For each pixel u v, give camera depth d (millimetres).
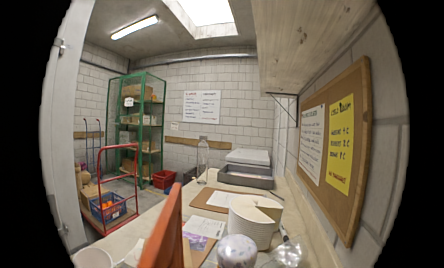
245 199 493
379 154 163
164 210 134
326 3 185
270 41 354
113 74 3249
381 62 148
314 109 496
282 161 1392
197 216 523
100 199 1133
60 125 859
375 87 175
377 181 160
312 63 425
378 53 153
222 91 3168
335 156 312
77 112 2319
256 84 2986
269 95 968
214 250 363
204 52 3265
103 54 2829
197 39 2867
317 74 504
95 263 161
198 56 3159
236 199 485
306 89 678
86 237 1140
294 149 892
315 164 455
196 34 2847
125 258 257
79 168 1613
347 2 159
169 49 3310
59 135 850
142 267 68
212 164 3241
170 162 3515
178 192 177
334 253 239
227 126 3149
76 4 758
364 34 186
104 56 2871
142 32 2499
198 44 3098
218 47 3181
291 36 314
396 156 119
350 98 247
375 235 135
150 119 3116
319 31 266
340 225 238
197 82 3313
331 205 300
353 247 186
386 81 141
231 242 218
